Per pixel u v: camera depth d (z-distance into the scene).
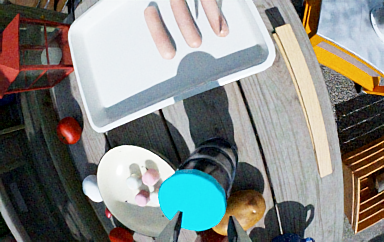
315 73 0.291
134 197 0.431
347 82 0.862
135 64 0.375
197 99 0.357
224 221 0.313
